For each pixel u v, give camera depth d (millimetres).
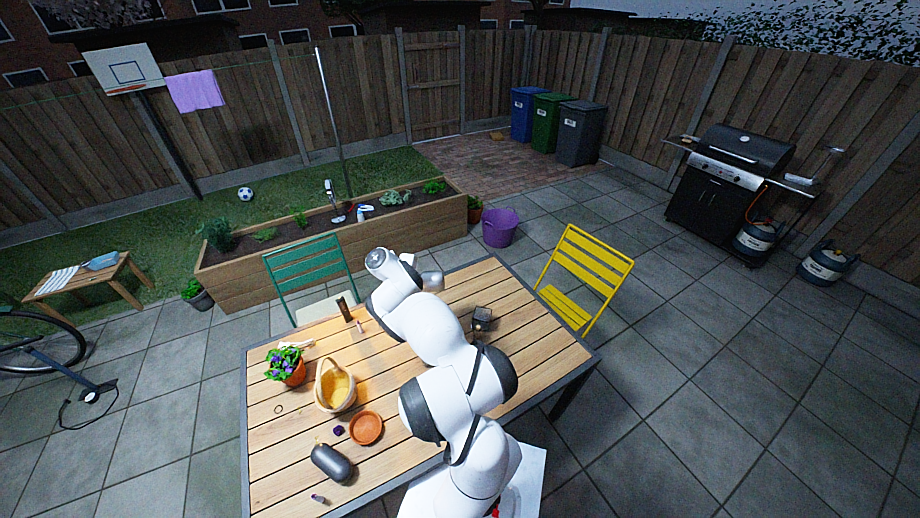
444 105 5040
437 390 448
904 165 1783
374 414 978
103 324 2165
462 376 463
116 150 3277
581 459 1419
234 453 1462
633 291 2331
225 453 1459
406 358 1173
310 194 3836
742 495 1211
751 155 2183
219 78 3409
